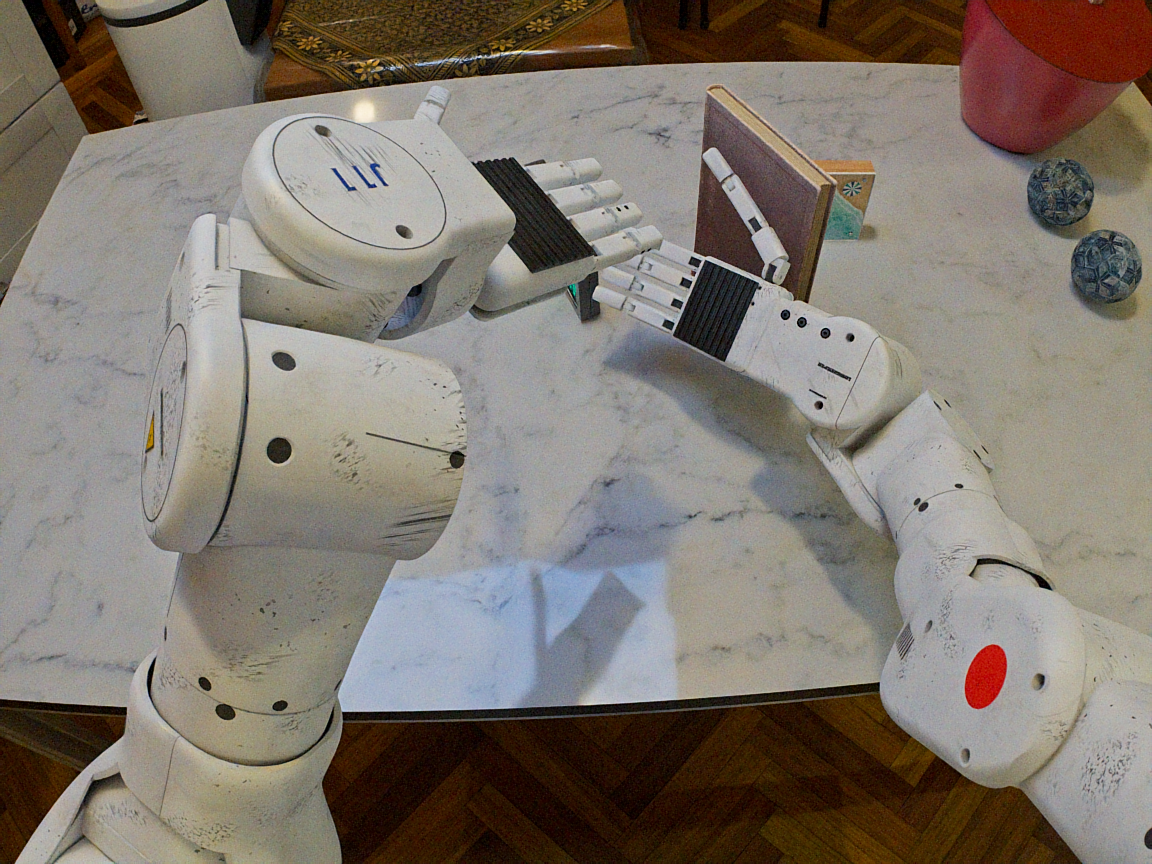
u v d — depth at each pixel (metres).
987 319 0.858
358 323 0.311
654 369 0.844
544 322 0.885
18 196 1.967
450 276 0.353
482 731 1.384
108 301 0.950
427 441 0.277
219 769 0.294
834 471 0.615
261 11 1.706
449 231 0.313
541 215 0.439
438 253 0.304
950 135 1.028
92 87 2.587
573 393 0.834
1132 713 0.283
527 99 1.100
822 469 0.772
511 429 0.815
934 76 1.102
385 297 0.306
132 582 0.747
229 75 1.724
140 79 1.678
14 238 2.008
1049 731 0.300
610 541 0.746
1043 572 0.444
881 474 0.589
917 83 1.093
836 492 0.759
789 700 0.730
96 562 0.760
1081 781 0.284
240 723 0.293
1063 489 0.744
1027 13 0.823
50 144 1.996
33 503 0.801
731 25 2.476
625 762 1.344
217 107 1.762
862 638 0.684
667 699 0.668
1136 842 0.242
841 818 1.268
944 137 1.026
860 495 0.598
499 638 0.704
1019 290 0.879
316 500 0.258
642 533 0.749
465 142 1.057
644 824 1.288
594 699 0.671
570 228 0.448
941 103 1.067
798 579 0.716
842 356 0.595
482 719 0.740
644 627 0.702
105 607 0.734
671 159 1.016
